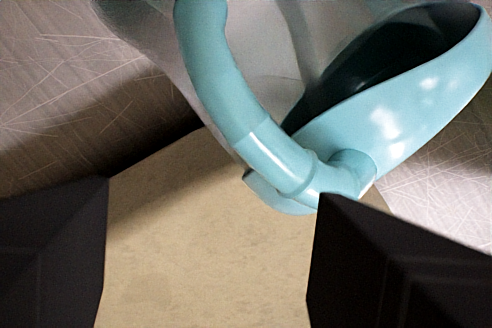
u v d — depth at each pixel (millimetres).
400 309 76
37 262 73
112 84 399
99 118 408
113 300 409
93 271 95
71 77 395
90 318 96
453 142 432
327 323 95
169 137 417
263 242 399
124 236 391
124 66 395
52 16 379
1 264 69
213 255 400
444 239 85
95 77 396
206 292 412
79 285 89
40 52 387
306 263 408
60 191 91
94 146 416
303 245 402
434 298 70
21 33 382
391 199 448
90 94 401
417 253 80
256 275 409
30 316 72
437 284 73
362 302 85
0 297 64
